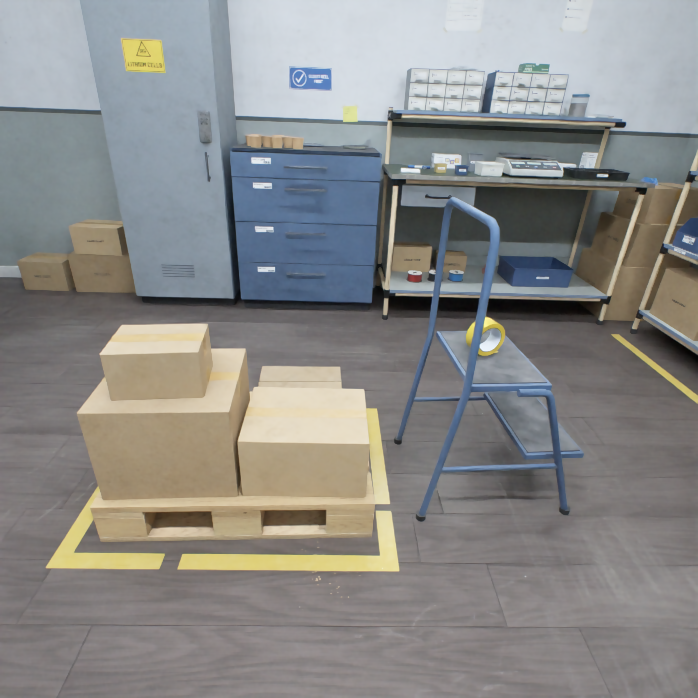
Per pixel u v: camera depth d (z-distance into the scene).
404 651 1.081
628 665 1.071
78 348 2.370
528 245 3.259
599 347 2.602
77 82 2.743
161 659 1.046
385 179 2.977
